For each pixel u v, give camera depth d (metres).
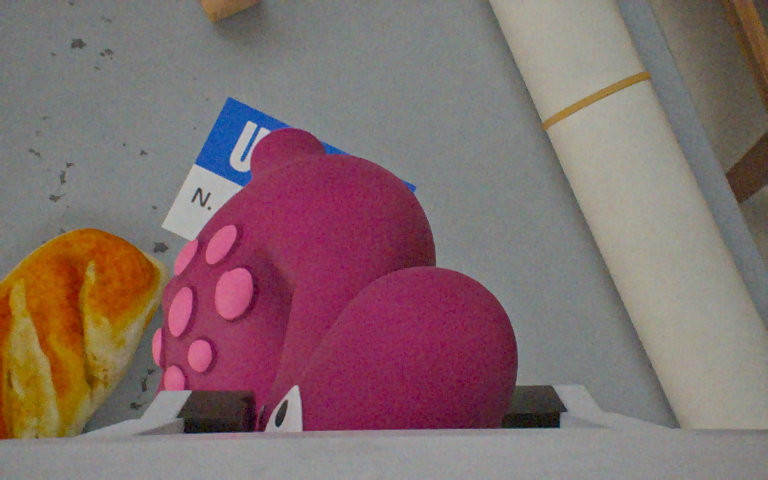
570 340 0.516
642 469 0.101
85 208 0.511
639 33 0.533
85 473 0.102
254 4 0.518
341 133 0.521
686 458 0.104
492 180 0.522
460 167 0.522
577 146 0.483
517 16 0.489
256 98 0.520
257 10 0.525
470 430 0.114
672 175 0.475
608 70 0.476
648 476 0.099
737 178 1.324
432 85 0.525
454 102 0.525
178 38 0.521
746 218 1.428
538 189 0.523
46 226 0.510
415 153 0.522
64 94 0.516
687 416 0.481
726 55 1.448
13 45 0.517
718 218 0.526
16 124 0.514
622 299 0.500
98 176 0.513
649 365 0.517
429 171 0.521
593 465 0.102
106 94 0.517
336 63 0.524
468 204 0.521
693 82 1.443
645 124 0.476
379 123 0.522
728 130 1.439
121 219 0.512
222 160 0.516
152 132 0.516
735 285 0.475
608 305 0.519
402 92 0.524
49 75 0.517
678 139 0.529
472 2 0.530
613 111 0.474
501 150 0.524
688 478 0.099
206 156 0.516
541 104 0.495
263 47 0.523
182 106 0.518
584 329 0.517
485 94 0.526
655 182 0.472
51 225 0.510
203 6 0.503
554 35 0.480
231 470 0.102
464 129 0.524
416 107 0.524
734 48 1.450
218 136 0.518
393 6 0.528
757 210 1.430
